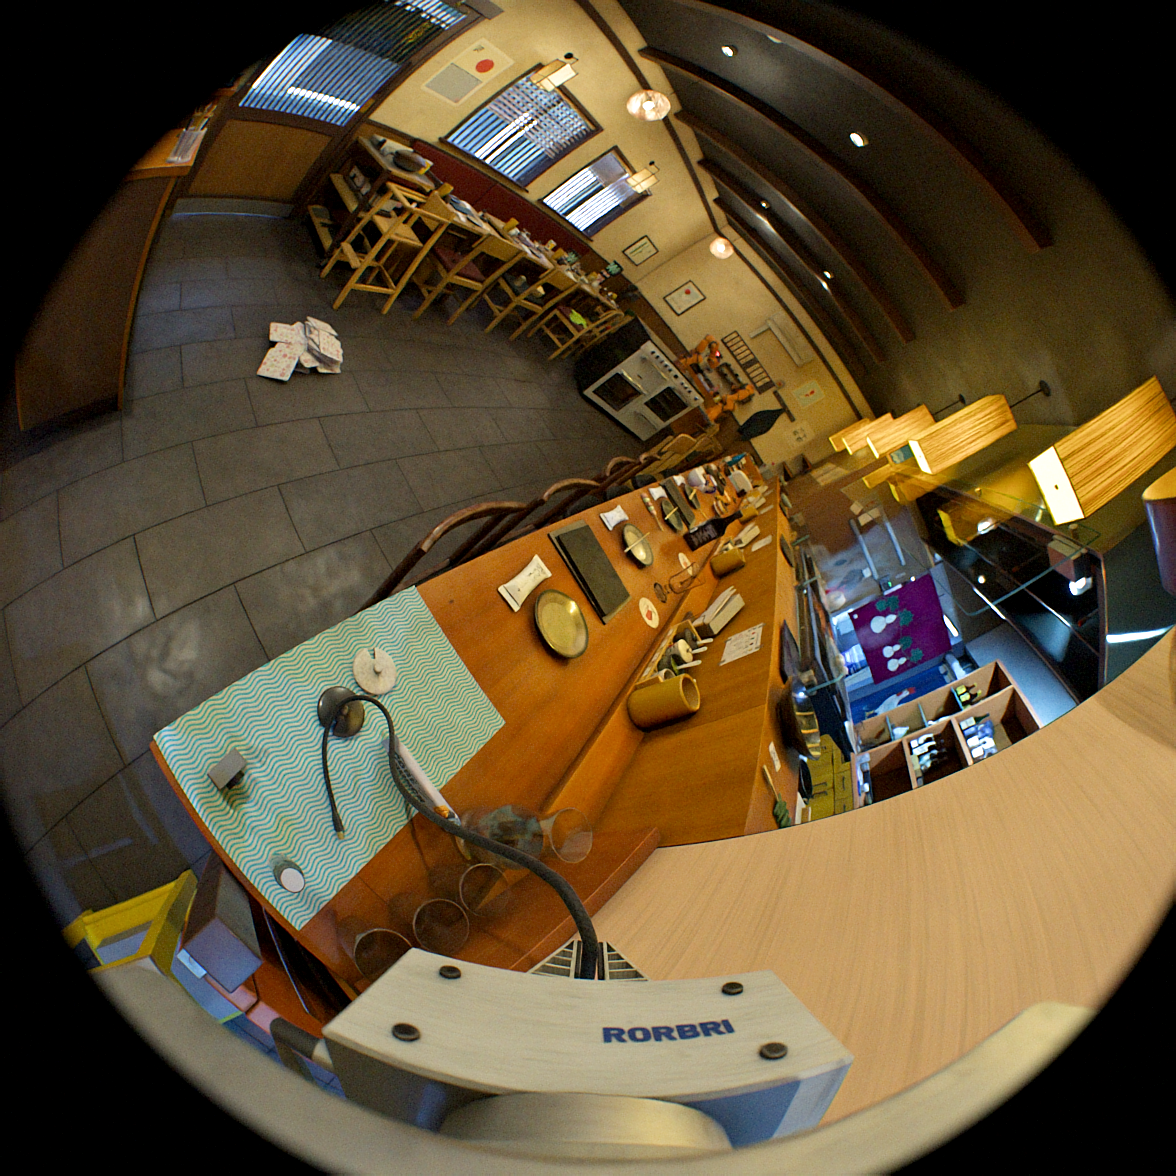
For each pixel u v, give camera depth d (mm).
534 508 1177
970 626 3073
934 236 1015
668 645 1131
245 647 856
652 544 1452
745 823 472
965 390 1880
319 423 1319
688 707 812
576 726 784
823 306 3714
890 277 1823
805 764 1291
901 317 2114
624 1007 67
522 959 290
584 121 1760
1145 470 255
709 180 3113
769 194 2350
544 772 671
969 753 1993
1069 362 674
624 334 3413
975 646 2998
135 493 600
